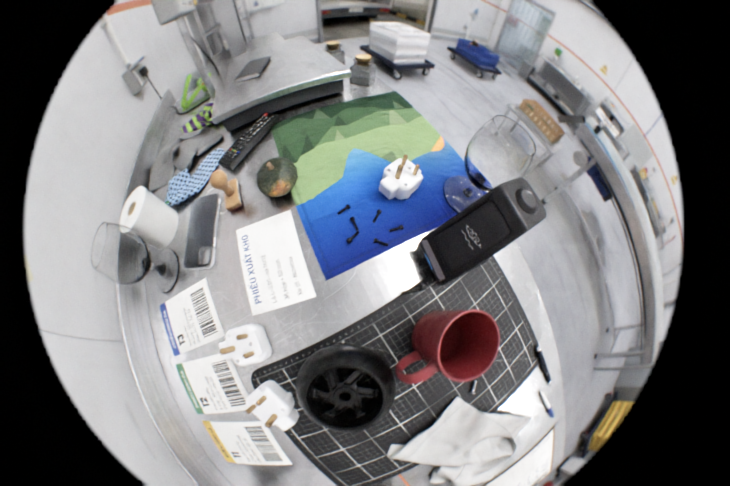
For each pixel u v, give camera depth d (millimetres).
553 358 214
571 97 1943
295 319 265
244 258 295
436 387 222
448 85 1979
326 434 193
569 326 916
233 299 272
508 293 271
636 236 389
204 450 143
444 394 216
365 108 429
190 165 371
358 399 179
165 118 457
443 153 379
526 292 272
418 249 305
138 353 168
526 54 2971
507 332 246
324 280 287
